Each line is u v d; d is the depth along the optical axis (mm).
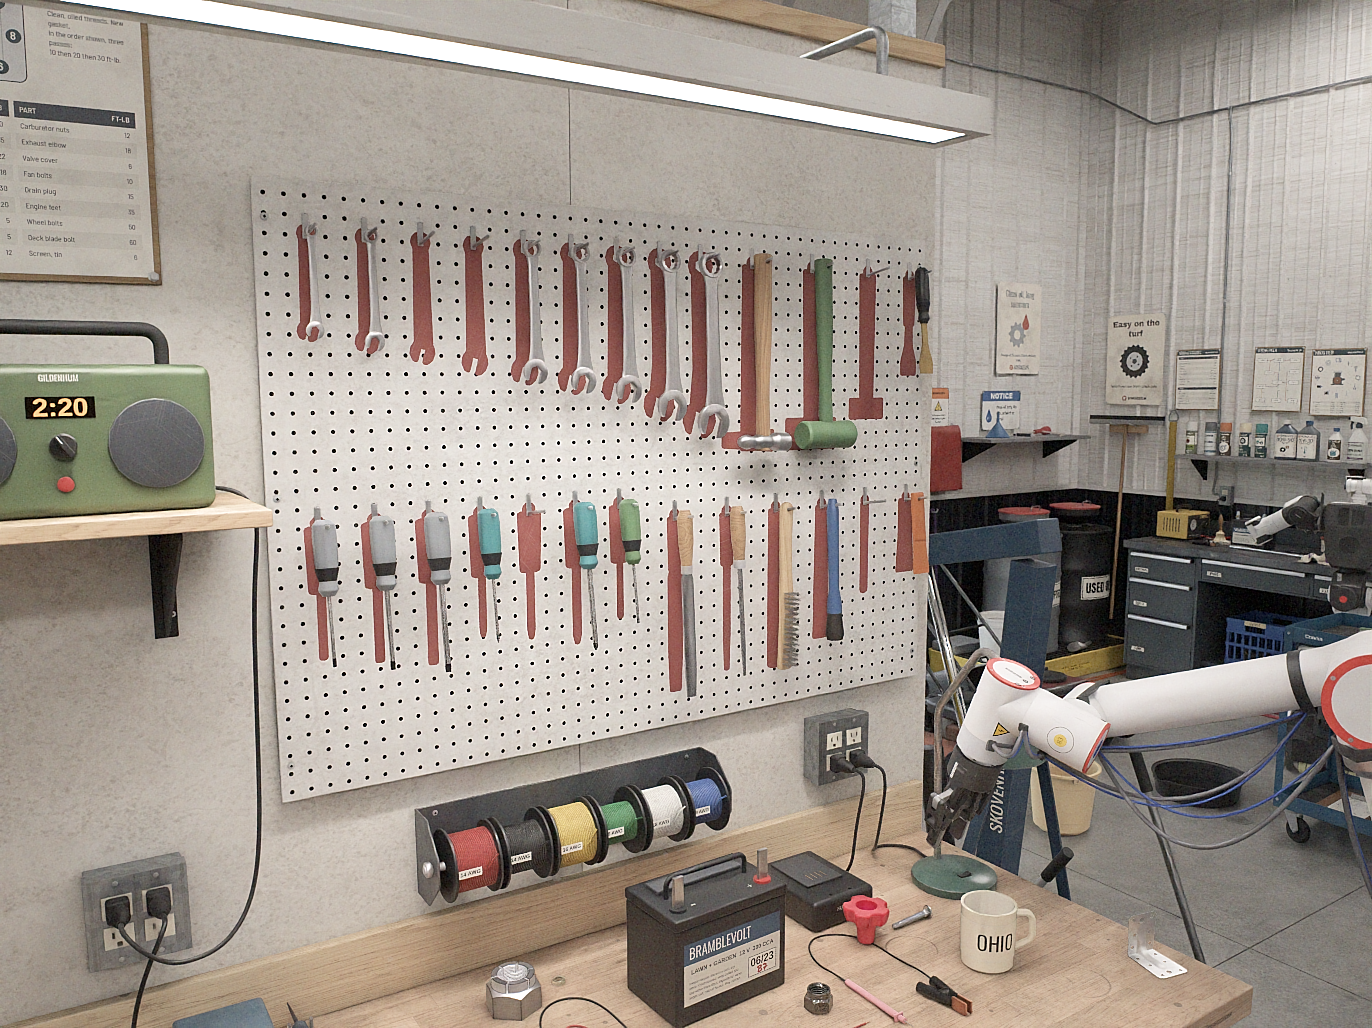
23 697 1257
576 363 1591
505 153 1520
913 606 2025
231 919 1414
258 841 1339
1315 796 4200
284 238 1350
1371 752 1212
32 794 1272
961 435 6679
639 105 1629
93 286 1257
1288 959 3257
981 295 6657
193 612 1353
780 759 1908
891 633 2000
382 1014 1478
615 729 1690
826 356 1791
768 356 1724
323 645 1427
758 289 1711
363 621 1454
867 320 1893
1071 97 6942
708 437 1733
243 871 1417
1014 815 2581
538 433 1569
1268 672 1420
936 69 1953
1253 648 5904
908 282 1937
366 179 1418
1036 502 7131
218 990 1394
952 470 6485
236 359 1352
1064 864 2381
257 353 1363
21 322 1105
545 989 1542
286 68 1349
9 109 1188
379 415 1439
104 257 1255
